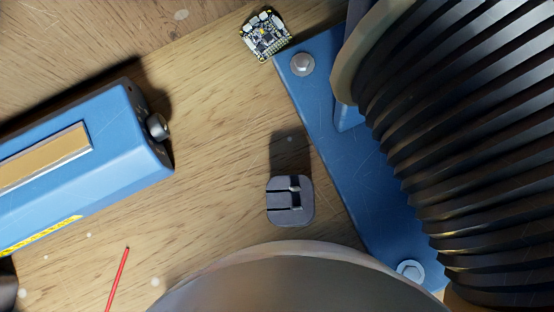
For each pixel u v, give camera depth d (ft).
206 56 1.107
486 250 0.350
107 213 1.065
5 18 0.794
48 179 0.930
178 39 1.125
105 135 0.932
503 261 0.333
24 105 1.088
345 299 0.165
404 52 0.356
